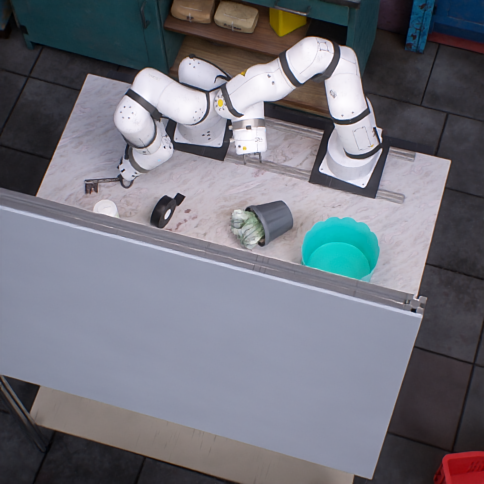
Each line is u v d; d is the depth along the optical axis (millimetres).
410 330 1727
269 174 2927
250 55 4008
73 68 4113
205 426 2590
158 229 1748
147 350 2207
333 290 1696
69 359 2423
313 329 1844
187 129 2887
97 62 4122
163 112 2549
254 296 1791
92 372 2462
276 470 3218
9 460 3486
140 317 2043
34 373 2610
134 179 2931
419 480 3425
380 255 2818
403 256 2815
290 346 1948
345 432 2307
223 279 1765
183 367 2237
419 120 3978
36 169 3934
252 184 2915
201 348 2099
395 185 2903
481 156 3908
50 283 2020
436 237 3778
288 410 2288
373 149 2601
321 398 2155
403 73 4065
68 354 2391
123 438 3271
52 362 2483
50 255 1893
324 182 2882
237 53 4013
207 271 1755
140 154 2769
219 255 1726
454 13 4001
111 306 2036
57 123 4012
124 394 2547
